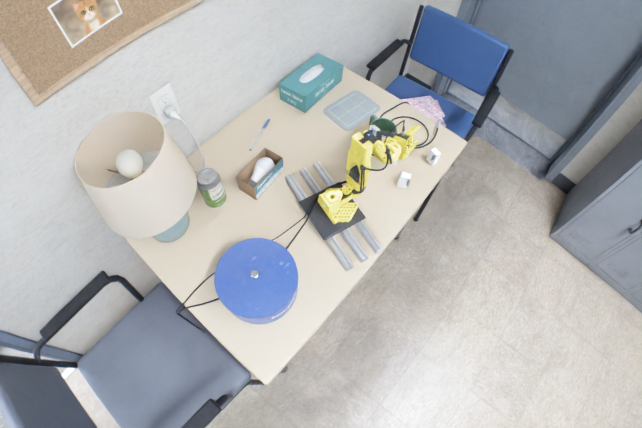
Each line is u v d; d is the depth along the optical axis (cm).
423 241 179.8
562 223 174.1
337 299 88.6
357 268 92.7
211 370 103.8
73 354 114.8
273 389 143.2
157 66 79.6
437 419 139.0
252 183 100.1
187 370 103.2
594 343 155.3
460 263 174.8
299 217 99.0
